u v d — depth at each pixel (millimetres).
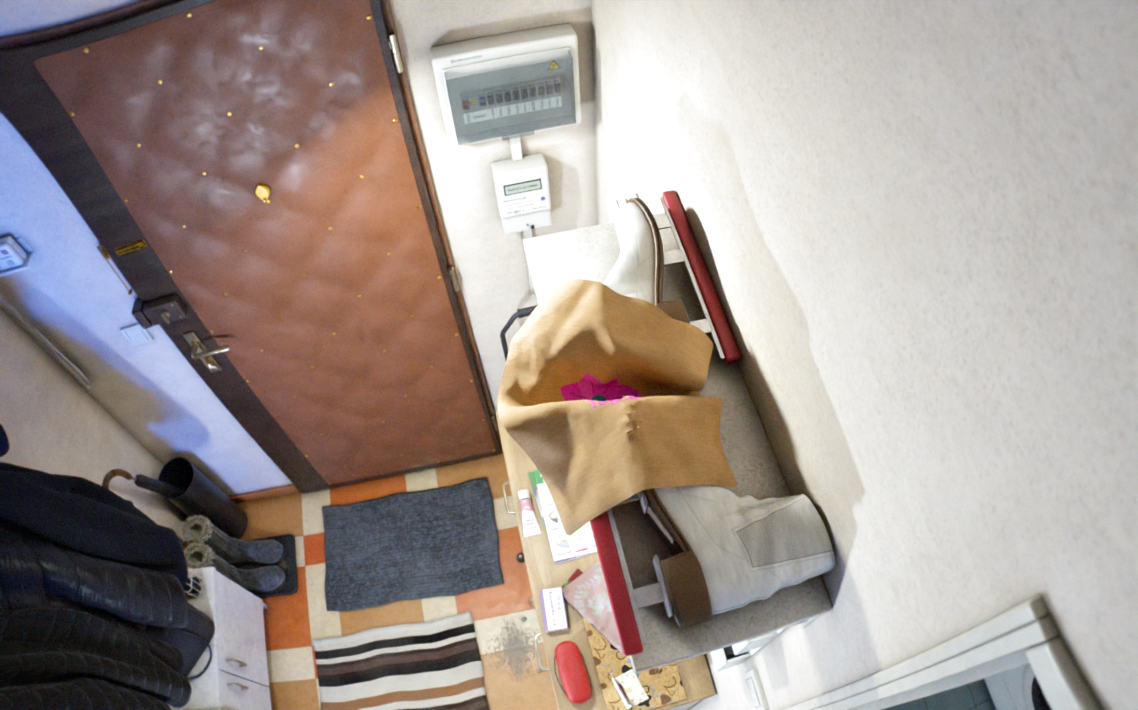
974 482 410
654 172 1113
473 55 1243
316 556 2412
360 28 1157
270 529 2477
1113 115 237
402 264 1694
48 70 994
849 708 647
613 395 872
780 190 650
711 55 735
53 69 995
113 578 1254
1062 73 259
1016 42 283
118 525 1401
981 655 392
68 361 1627
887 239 476
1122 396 263
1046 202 295
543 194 1590
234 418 2097
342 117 1301
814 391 670
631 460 718
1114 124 238
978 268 372
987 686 1928
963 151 358
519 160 1542
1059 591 321
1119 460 269
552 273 1010
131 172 1234
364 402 2130
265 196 1394
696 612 662
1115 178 244
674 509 714
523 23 1273
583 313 847
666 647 689
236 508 2423
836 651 702
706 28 726
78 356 1658
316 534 2466
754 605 710
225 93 1171
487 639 2221
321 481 2508
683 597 662
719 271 898
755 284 777
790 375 727
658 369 807
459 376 2149
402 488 2578
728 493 726
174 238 1415
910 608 520
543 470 799
